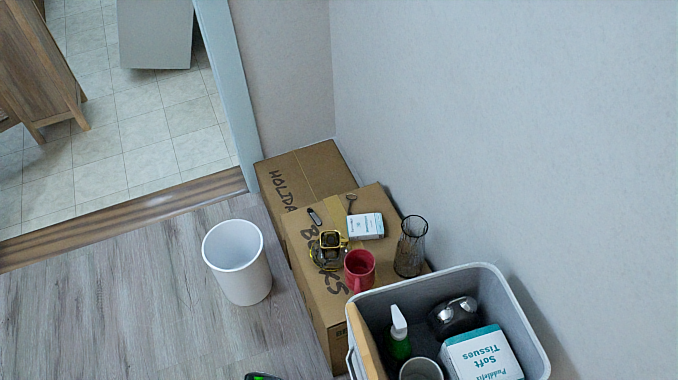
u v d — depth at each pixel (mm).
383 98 1333
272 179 1813
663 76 505
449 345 887
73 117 2369
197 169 2125
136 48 2375
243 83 1596
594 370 795
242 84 1598
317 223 1434
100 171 2139
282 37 1545
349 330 869
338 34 1526
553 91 680
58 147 2244
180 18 2337
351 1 1322
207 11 1365
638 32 517
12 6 1774
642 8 502
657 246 587
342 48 1534
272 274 1792
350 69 1526
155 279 1795
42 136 2241
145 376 1573
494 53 784
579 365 834
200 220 1955
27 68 1975
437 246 1306
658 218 573
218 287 1767
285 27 1522
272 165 1855
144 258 1853
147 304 1733
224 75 1547
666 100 511
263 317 1689
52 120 2191
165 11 2285
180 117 2336
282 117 1800
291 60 1625
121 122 2331
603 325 737
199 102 2398
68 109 2188
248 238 1693
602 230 674
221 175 2091
